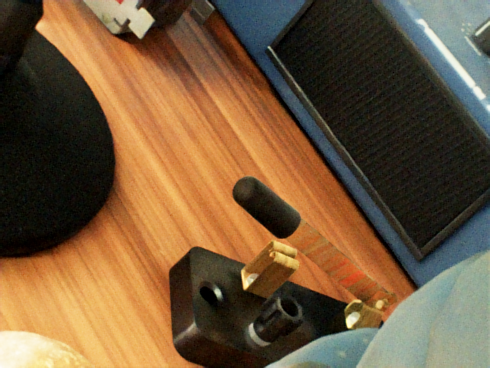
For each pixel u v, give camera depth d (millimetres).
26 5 307
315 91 467
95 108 376
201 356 334
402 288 446
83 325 318
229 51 493
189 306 337
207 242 384
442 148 428
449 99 422
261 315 336
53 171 334
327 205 454
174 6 460
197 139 425
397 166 443
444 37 432
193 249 354
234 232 398
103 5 438
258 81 490
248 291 357
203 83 458
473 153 419
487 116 414
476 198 420
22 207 317
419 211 438
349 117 456
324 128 464
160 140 409
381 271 445
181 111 432
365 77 449
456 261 430
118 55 431
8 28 310
